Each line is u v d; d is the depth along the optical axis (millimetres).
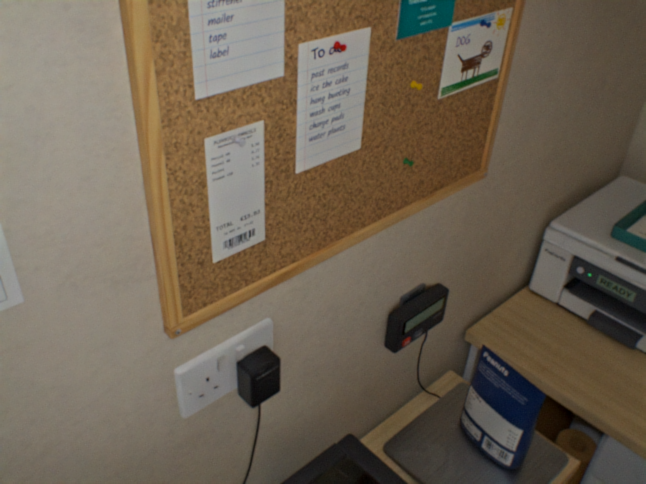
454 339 1307
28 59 471
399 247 977
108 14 497
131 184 584
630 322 1211
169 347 721
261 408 916
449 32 792
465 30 813
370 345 1061
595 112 1270
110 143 550
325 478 997
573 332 1280
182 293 679
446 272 1134
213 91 584
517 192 1187
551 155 1217
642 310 1195
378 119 775
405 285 1049
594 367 1201
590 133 1303
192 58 553
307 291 860
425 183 920
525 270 1410
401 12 712
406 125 821
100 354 654
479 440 1096
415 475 1059
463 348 1366
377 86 745
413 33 744
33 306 572
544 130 1144
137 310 661
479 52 859
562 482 1106
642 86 1387
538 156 1178
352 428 1162
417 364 1222
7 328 564
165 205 600
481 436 1088
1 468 633
